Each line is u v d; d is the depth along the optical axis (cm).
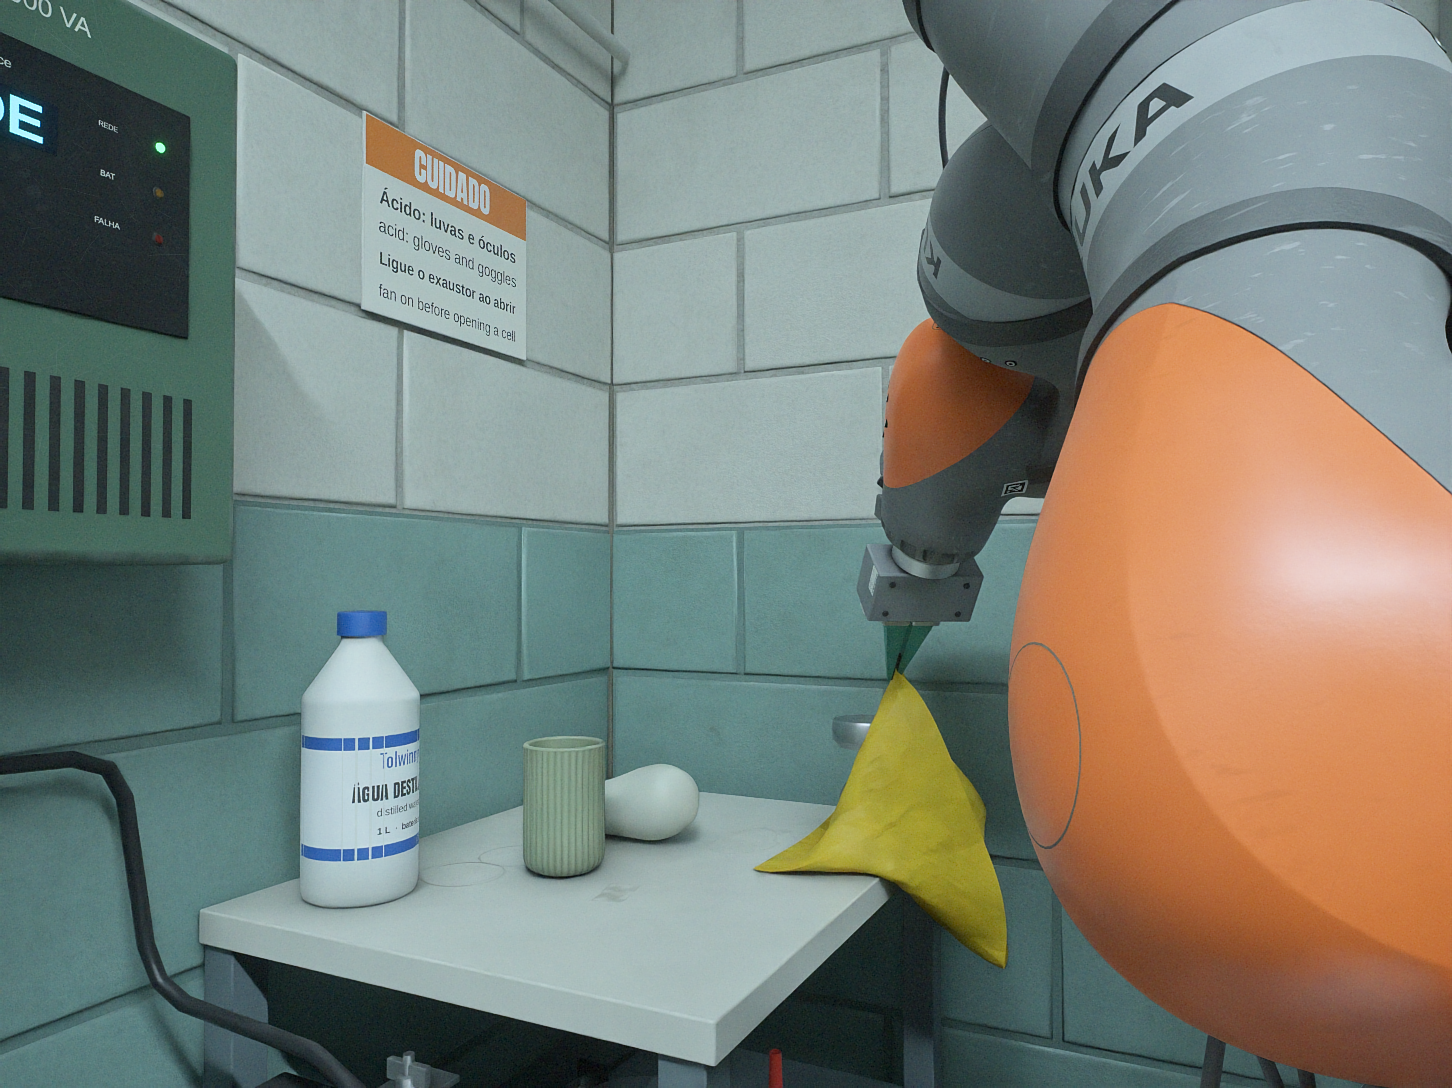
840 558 125.2
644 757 137.3
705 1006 62.7
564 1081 114.8
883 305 123.4
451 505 111.0
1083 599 25.1
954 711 118.6
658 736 136.4
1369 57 31.7
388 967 72.1
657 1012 62.3
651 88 138.7
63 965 73.4
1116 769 22.8
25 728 71.3
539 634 125.2
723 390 132.9
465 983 69.0
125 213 62.5
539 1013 66.2
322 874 81.1
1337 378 24.4
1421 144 29.9
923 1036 109.9
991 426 76.8
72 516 59.6
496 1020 117.2
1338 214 27.9
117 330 62.2
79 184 60.0
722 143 133.7
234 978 80.3
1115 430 27.5
